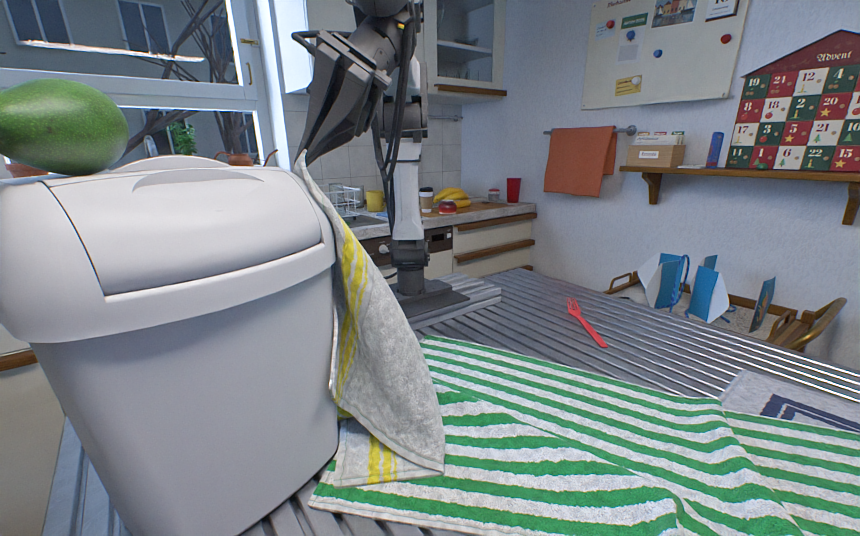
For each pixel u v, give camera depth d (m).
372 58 0.421
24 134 0.259
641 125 1.581
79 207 0.273
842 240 1.203
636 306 0.974
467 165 2.406
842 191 1.181
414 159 0.754
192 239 0.303
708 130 1.409
